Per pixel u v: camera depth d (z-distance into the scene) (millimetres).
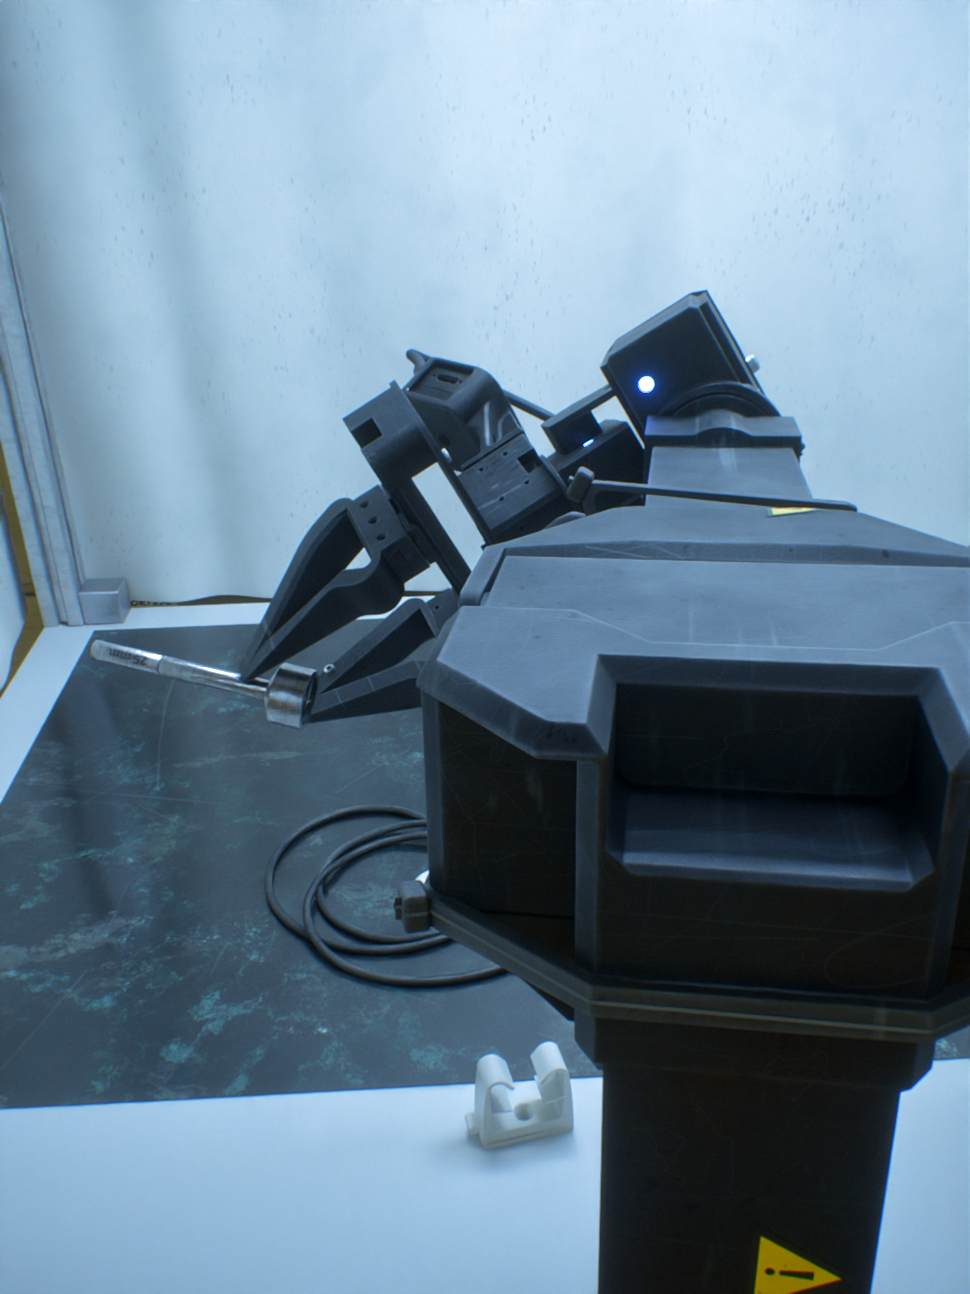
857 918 158
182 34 1058
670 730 176
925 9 1075
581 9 1068
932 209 1152
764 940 161
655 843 165
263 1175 668
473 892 189
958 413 1240
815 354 1205
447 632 187
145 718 1095
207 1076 729
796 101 1102
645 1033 170
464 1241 629
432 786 184
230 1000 784
